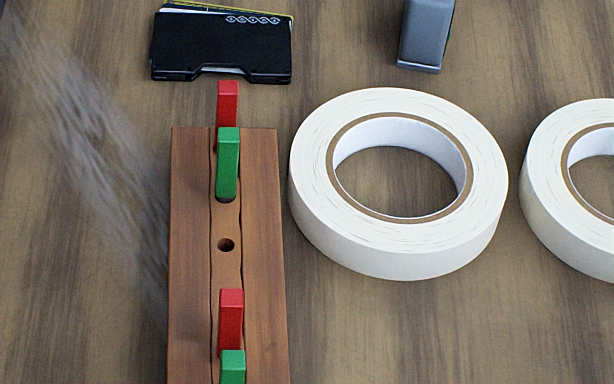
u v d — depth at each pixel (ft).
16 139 2.448
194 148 2.326
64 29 2.659
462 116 2.482
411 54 2.638
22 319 2.182
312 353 2.194
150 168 2.432
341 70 2.653
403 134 2.500
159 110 2.532
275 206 2.255
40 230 2.311
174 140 2.334
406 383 2.172
